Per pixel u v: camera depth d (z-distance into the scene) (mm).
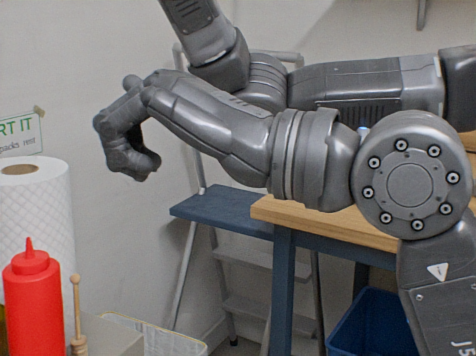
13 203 651
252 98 719
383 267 1187
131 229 1690
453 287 348
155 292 1856
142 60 1607
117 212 1622
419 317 358
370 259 1197
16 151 1284
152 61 1646
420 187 333
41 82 1315
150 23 1612
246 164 366
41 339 597
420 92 705
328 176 354
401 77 718
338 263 2043
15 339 596
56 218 685
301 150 358
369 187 342
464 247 342
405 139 330
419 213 337
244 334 2327
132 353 754
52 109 1355
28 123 1300
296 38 1902
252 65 753
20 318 586
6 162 718
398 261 359
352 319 1726
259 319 2046
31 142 1316
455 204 332
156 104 366
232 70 703
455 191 330
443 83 702
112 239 1623
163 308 1914
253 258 1933
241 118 374
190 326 2091
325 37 1853
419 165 332
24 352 598
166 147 1774
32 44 1277
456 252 343
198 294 2103
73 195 1460
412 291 355
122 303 1714
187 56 697
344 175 351
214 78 713
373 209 346
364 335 1871
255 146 364
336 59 1853
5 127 1249
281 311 1340
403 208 339
